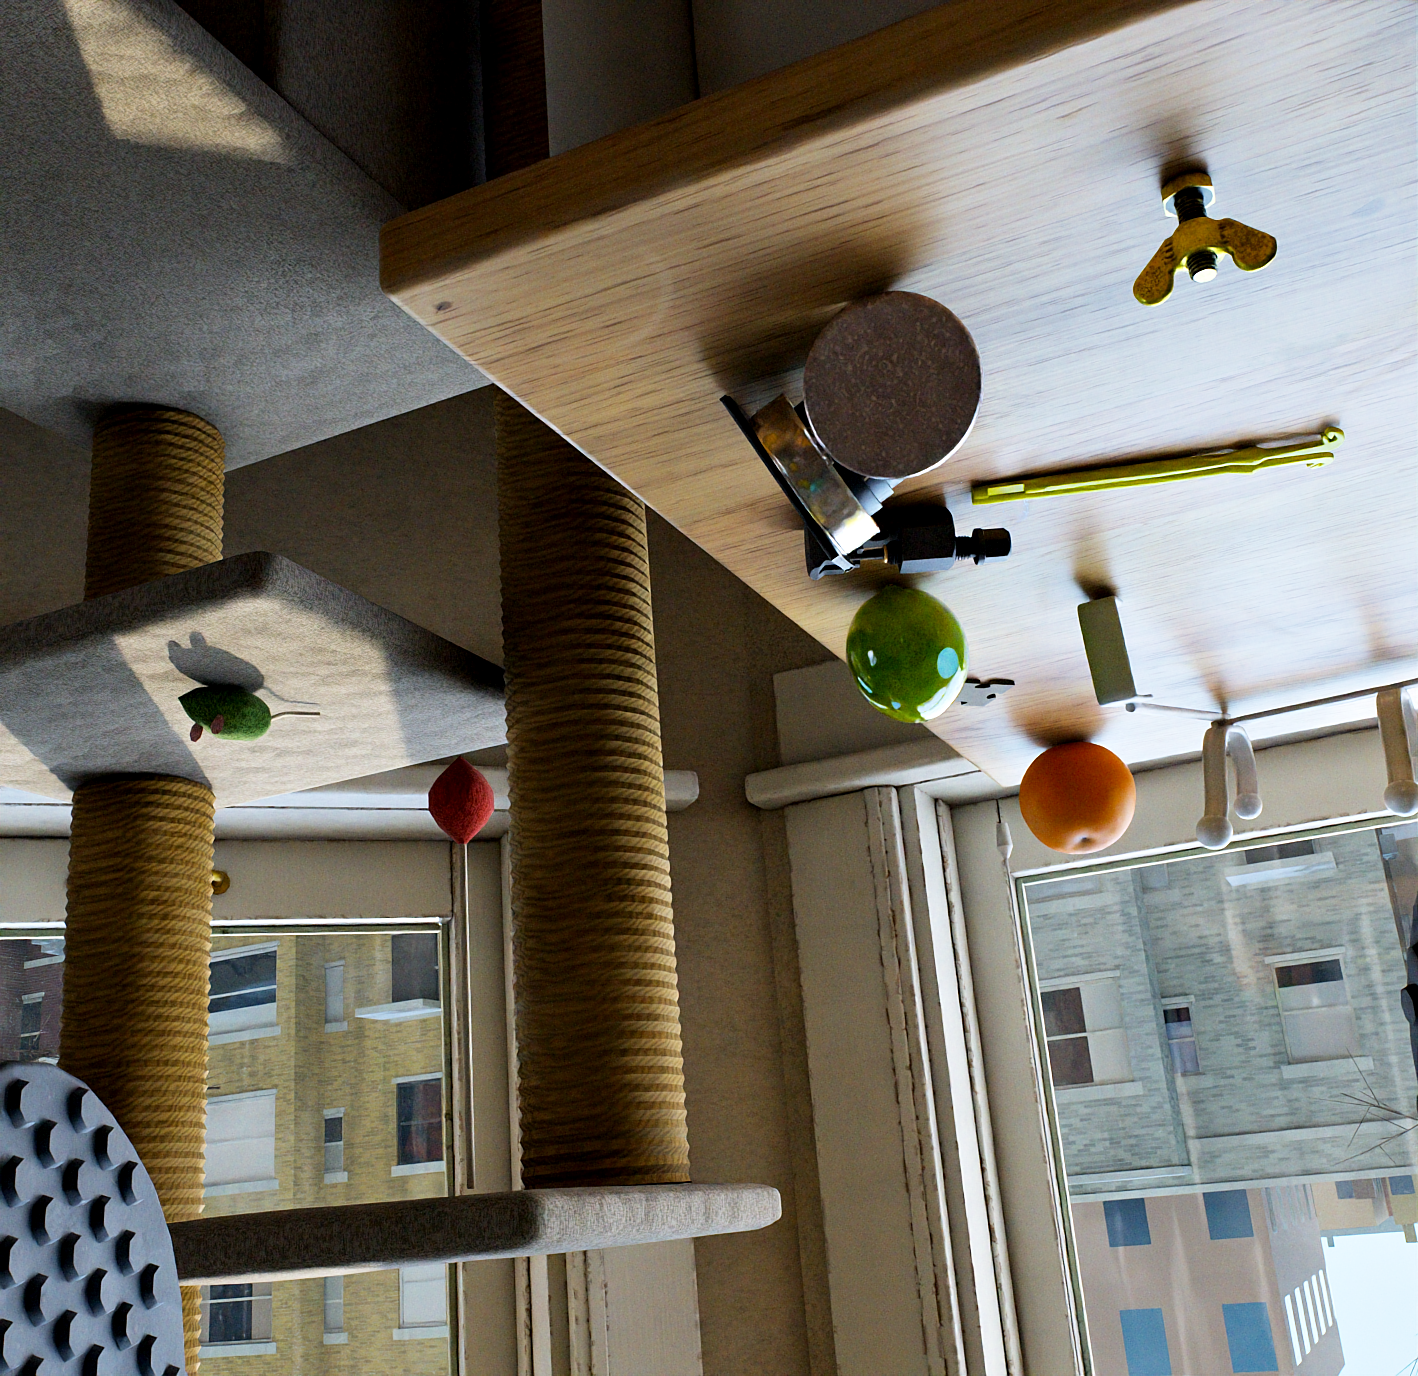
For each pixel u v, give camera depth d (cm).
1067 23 37.7
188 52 78.4
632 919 83.2
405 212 94.2
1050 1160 123.9
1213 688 88.4
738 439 55.6
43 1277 9.6
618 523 91.3
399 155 96.1
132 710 89.2
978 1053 136.7
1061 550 67.6
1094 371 53.1
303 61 88.3
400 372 107.7
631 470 57.1
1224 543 68.4
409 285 45.2
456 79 105.4
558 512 90.5
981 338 50.4
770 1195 84.4
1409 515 67.1
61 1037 96.6
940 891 138.5
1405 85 40.3
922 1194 125.7
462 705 93.2
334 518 138.4
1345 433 59.1
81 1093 10.4
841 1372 124.9
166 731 93.4
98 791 100.1
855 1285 126.3
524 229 43.5
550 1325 122.1
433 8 104.5
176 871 99.6
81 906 98.1
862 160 41.4
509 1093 135.5
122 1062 94.4
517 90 100.5
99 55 77.5
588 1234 66.6
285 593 76.5
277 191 88.5
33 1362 9.4
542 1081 80.9
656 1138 80.2
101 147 83.8
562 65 49.3
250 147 84.9
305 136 85.8
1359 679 89.0
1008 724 91.7
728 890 139.7
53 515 129.7
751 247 44.7
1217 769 87.1
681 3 50.0
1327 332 51.9
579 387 51.3
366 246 94.1
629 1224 69.8
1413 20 38.1
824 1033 133.0
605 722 86.5
